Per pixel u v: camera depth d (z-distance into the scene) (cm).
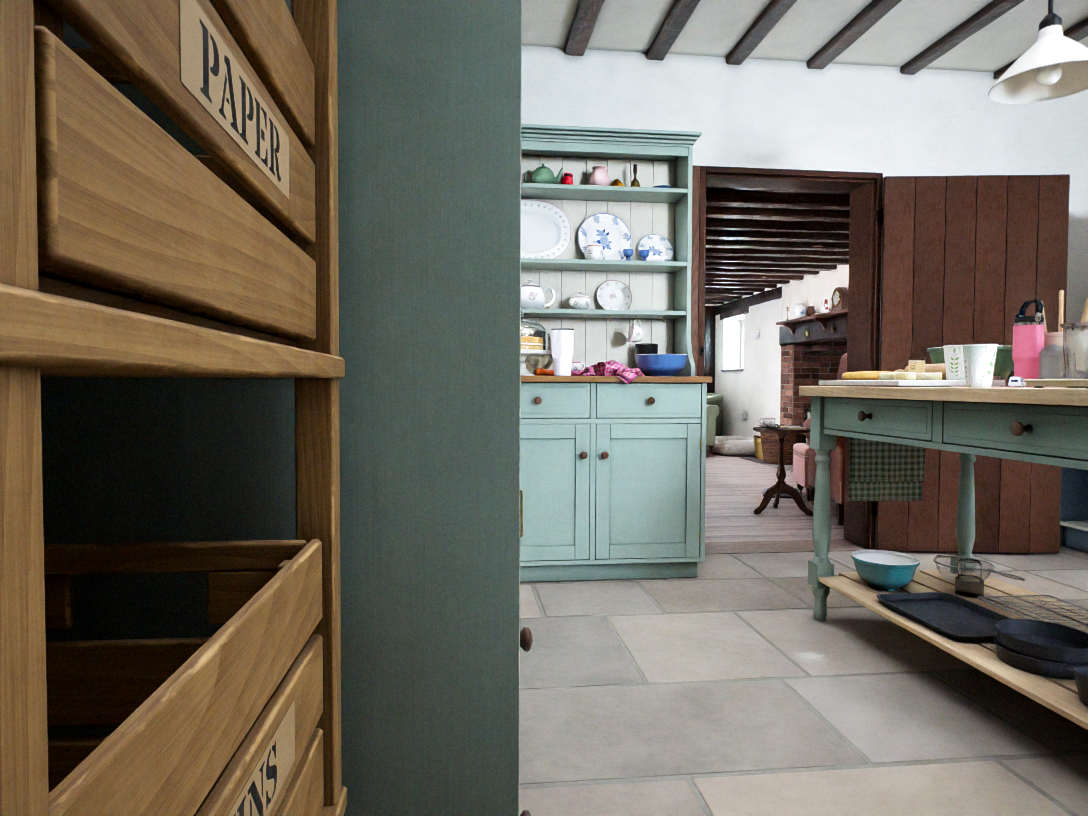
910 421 204.0
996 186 354.3
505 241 72.2
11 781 17.9
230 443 69.9
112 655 59.1
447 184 71.3
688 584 304.4
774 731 175.8
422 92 70.8
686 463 309.8
